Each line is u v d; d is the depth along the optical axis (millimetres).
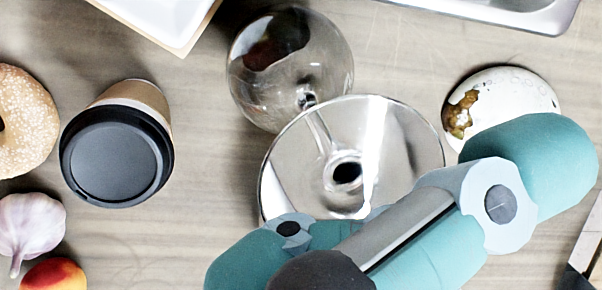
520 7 289
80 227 411
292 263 90
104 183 285
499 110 407
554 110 423
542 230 513
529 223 100
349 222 136
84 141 273
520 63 426
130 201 291
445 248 92
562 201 106
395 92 414
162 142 287
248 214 436
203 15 312
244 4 362
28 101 337
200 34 329
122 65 363
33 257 380
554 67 434
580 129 110
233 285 121
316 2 371
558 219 511
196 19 312
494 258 516
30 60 349
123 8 301
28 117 339
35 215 362
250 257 126
